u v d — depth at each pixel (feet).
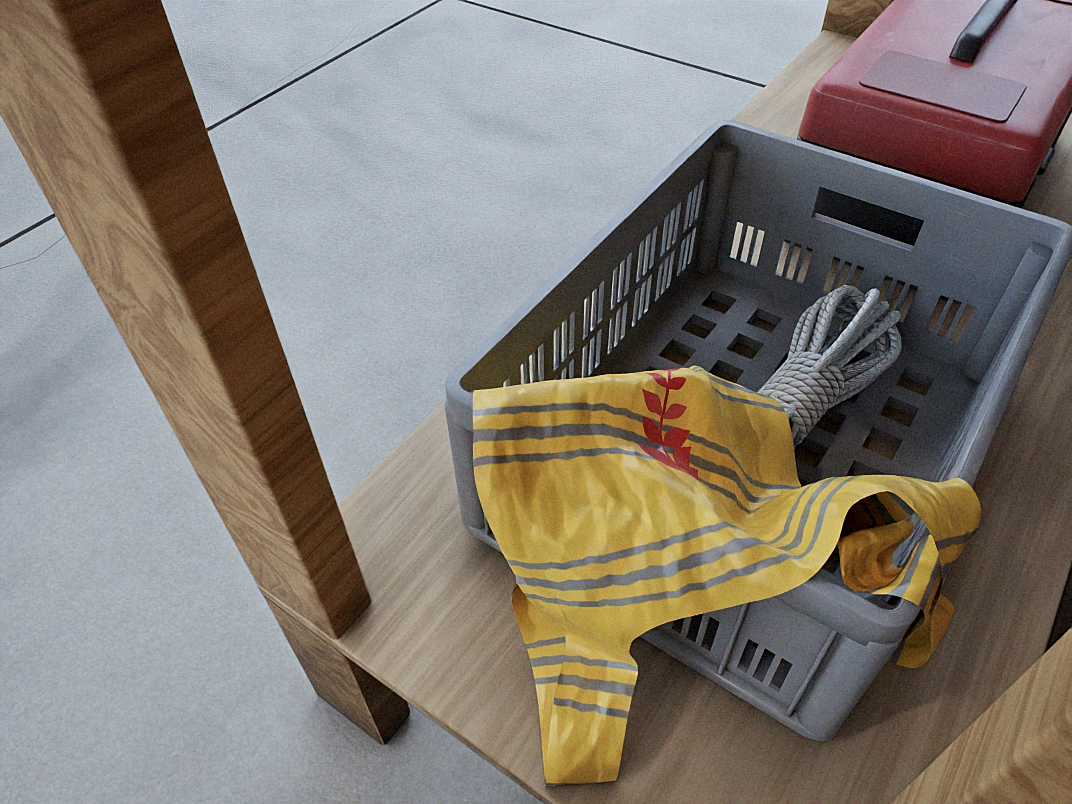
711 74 5.198
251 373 1.303
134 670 2.635
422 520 2.139
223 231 1.137
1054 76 2.443
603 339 2.291
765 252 2.564
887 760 1.717
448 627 1.937
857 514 1.669
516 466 1.514
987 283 2.205
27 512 3.054
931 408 2.308
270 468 1.444
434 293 3.838
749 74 5.188
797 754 1.728
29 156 1.130
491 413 1.525
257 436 1.379
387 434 3.271
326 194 4.396
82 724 2.522
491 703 1.814
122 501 3.079
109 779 2.412
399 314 3.745
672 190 2.245
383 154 4.649
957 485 1.482
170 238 1.070
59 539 2.972
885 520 1.591
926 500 1.420
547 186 4.405
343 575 1.817
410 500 2.182
